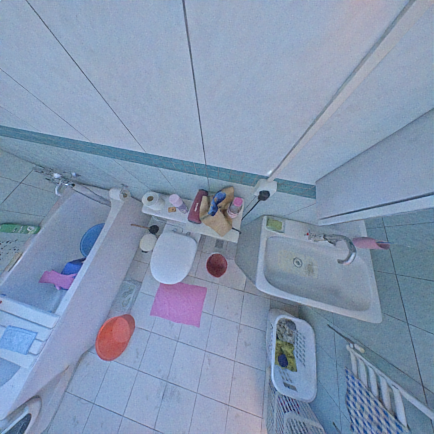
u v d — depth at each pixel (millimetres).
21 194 896
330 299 623
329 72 149
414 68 132
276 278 706
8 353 715
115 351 1085
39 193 980
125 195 881
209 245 1467
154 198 675
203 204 468
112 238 1054
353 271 651
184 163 415
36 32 180
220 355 1123
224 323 1205
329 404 796
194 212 469
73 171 846
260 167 342
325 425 792
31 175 920
